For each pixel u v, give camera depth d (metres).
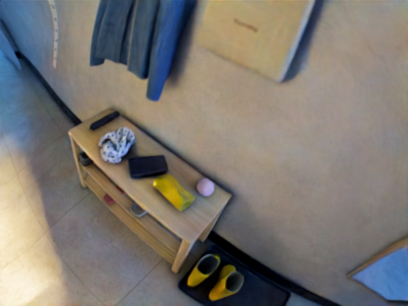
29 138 1.374
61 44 1.241
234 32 0.541
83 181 1.237
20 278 0.732
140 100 1.008
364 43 0.388
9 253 0.784
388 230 0.583
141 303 0.919
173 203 0.836
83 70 1.184
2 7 1.689
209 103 0.803
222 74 0.712
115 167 0.911
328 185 0.690
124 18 0.707
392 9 0.316
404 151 0.445
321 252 0.852
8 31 2.058
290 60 0.517
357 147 0.566
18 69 2.052
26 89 1.785
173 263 1.018
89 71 1.147
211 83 0.754
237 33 0.538
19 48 2.167
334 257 0.819
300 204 0.798
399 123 0.425
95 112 1.325
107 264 1.016
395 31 0.329
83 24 0.968
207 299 1.023
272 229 0.953
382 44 0.357
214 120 0.830
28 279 0.740
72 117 1.599
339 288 0.893
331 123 0.587
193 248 1.224
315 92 0.571
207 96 0.792
